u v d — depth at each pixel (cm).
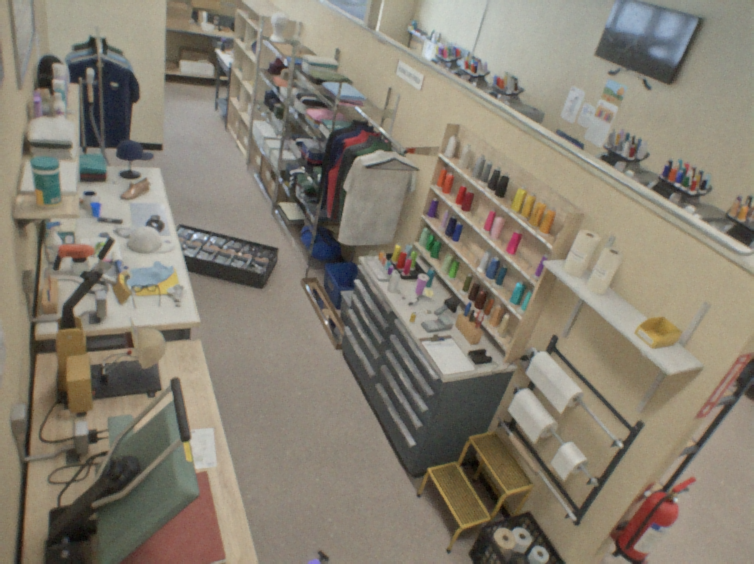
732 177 565.1
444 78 375.2
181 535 192.9
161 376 270.9
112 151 655.6
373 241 427.7
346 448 361.3
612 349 264.3
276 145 609.5
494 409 343.1
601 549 281.7
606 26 678.4
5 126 225.7
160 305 300.0
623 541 262.2
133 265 324.8
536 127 302.6
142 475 161.0
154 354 253.1
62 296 288.3
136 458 175.4
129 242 337.1
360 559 299.4
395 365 347.7
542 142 298.7
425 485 350.5
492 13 887.0
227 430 352.0
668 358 219.6
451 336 336.0
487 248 342.6
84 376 222.9
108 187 396.1
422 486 336.4
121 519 168.7
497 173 320.9
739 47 551.8
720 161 575.2
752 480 421.7
